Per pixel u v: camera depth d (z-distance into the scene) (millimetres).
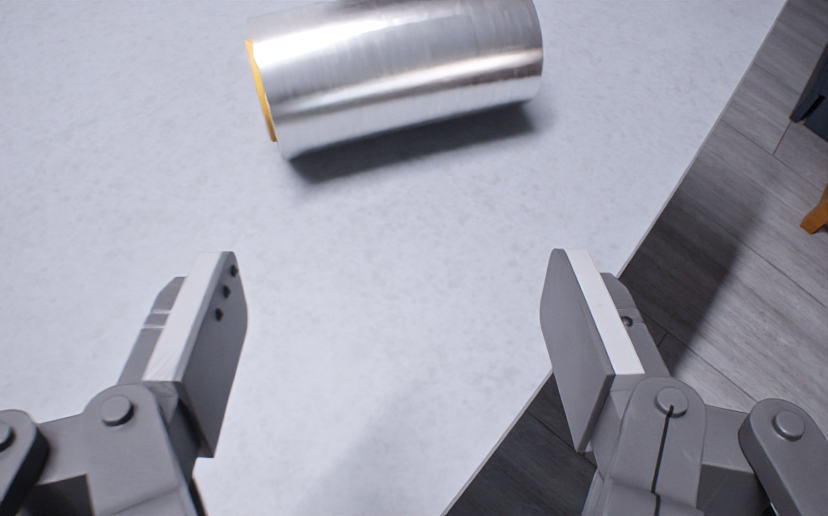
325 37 207
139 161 256
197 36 297
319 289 228
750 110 1286
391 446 201
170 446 71
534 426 925
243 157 258
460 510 860
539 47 226
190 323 90
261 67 202
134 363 88
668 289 1050
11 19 310
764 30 321
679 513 58
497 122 272
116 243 235
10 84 282
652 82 290
